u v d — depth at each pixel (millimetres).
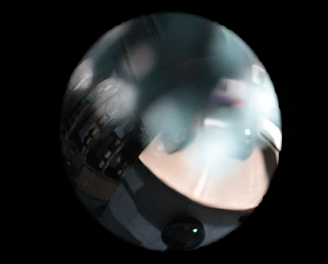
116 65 388
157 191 625
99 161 475
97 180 336
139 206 449
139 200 526
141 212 374
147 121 979
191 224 146
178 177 87
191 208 365
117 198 492
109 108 690
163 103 535
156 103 583
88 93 296
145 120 1000
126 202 470
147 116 867
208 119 93
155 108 645
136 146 1199
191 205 395
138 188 681
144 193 615
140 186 706
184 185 75
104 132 771
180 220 222
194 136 138
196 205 375
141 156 141
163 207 441
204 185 64
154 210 412
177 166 102
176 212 366
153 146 155
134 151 1106
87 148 294
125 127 859
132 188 682
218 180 59
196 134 140
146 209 420
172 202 480
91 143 357
